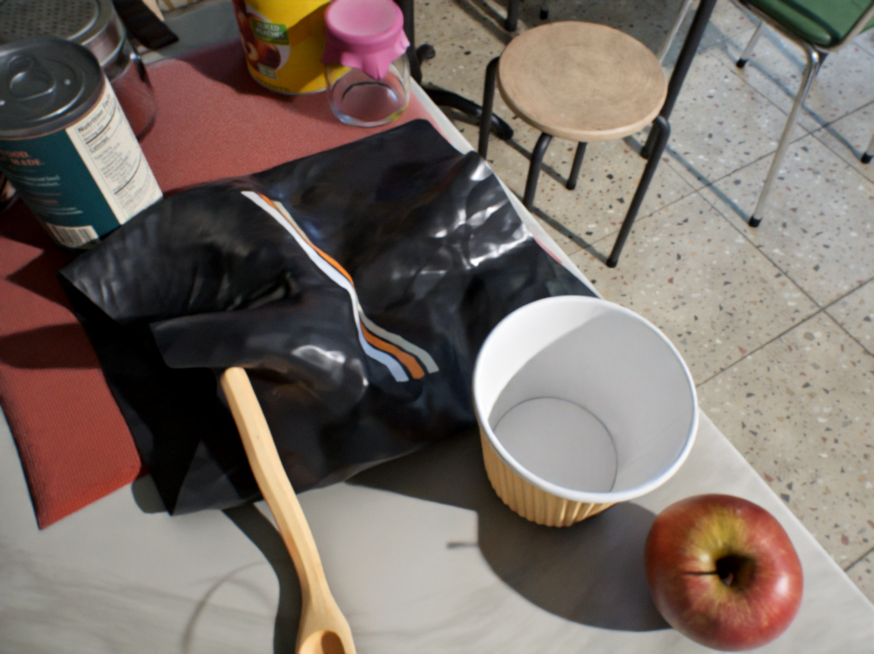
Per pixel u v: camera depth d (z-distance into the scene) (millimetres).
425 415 319
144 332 357
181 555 308
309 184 424
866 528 1225
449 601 300
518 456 329
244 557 308
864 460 1293
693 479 333
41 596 297
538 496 265
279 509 296
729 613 250
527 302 372
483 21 1987
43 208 351
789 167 1701
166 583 301
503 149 1711
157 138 446
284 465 308
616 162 1696
